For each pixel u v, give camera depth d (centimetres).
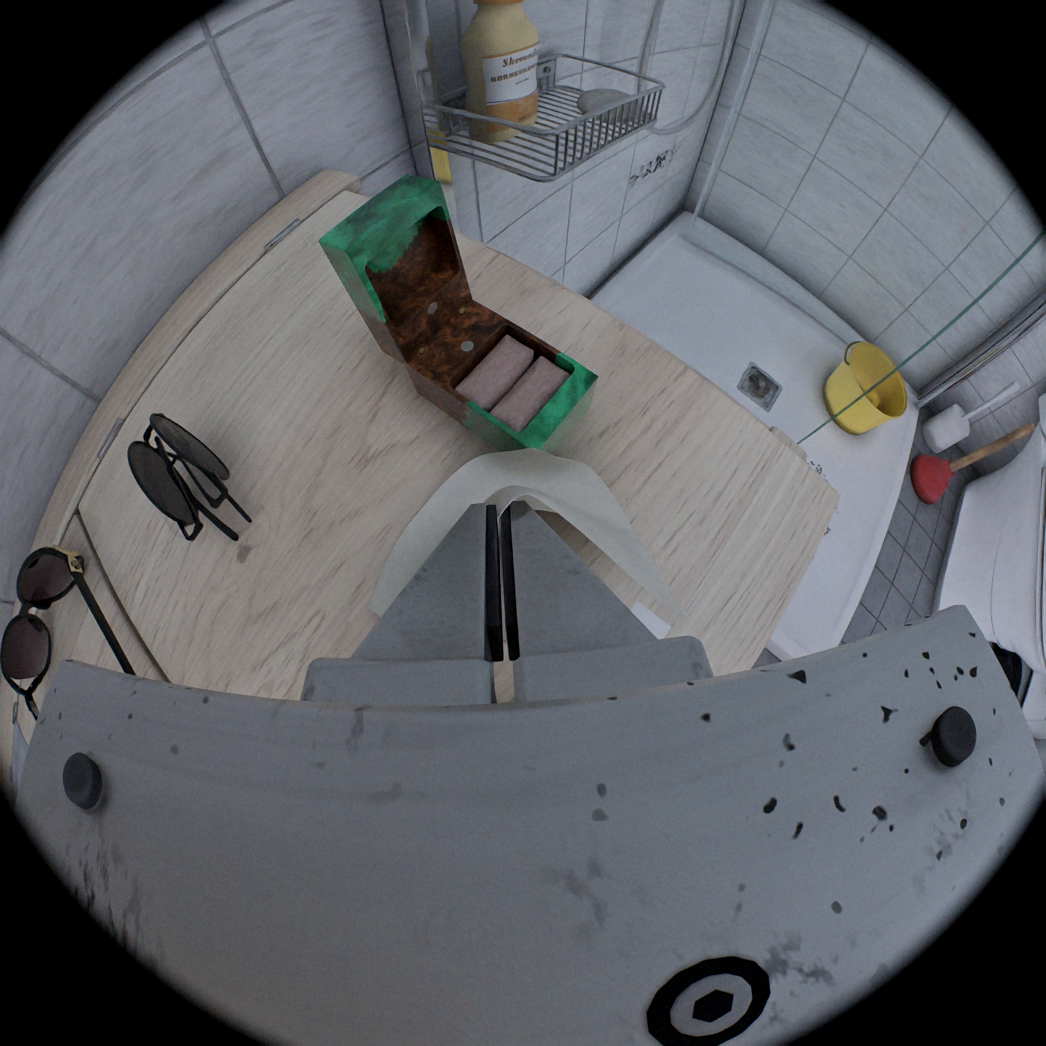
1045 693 54.7
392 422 19.2
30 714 14.8
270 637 17.1
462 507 18.2
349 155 25.3
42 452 16.8
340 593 17.6
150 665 16.6
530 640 6.3
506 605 7.4
